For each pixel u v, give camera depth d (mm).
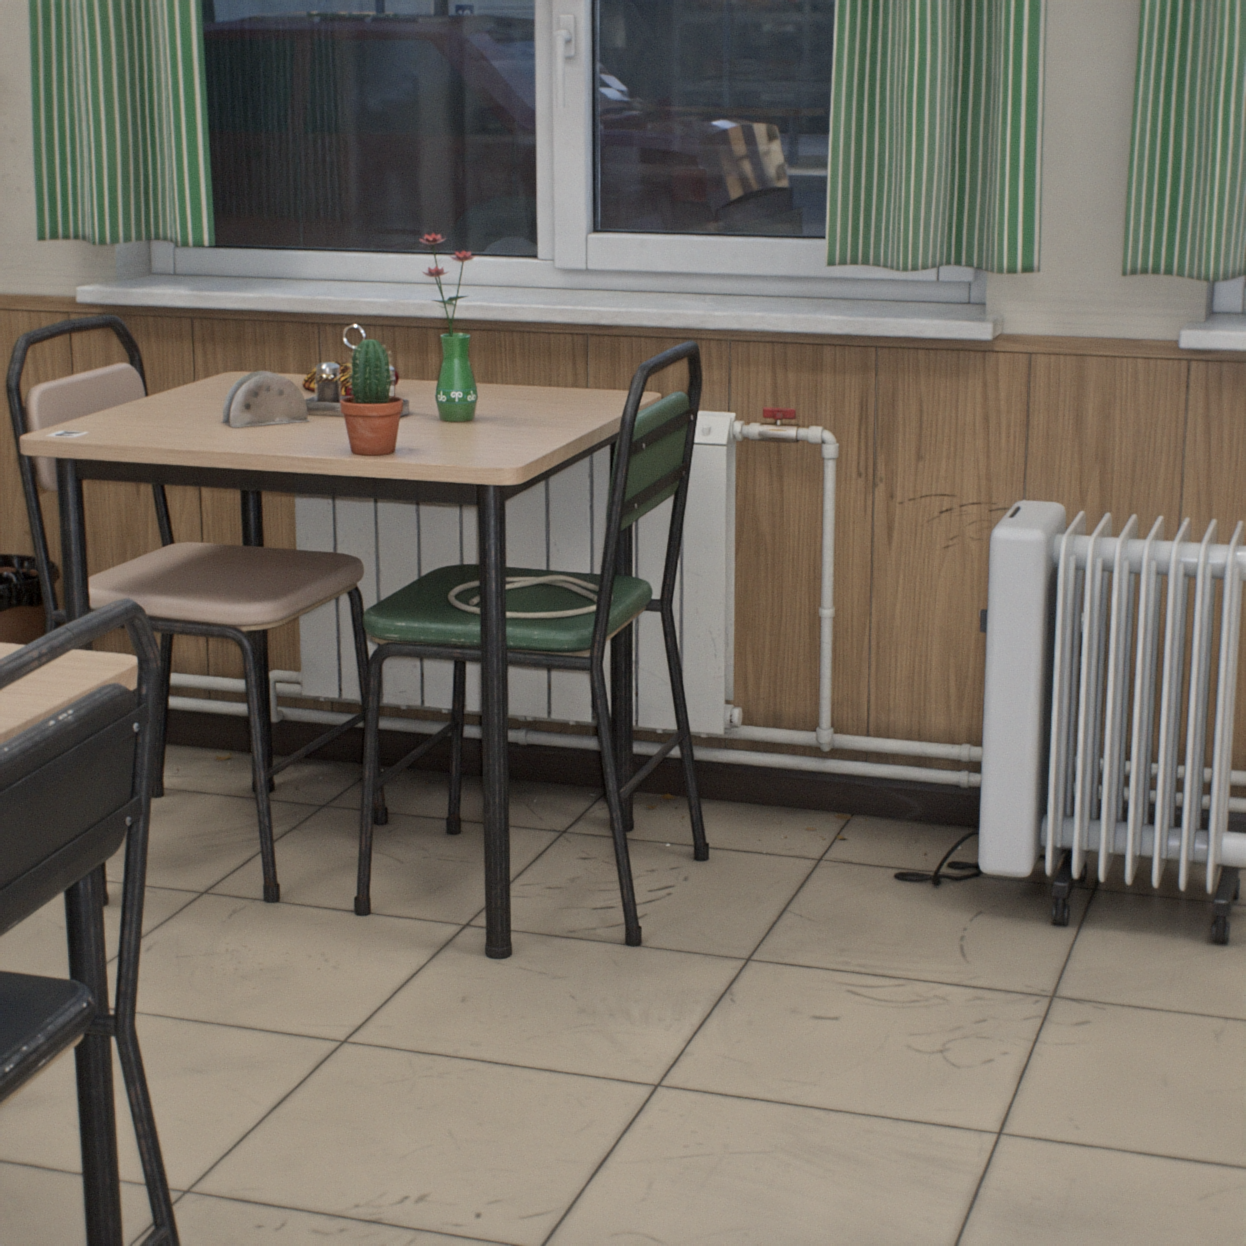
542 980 3509
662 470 3695
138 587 3830
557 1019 3375
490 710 3490
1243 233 3704
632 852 4033
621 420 3454
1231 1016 3380
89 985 2433
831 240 3869
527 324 4191
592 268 4246
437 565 4225
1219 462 3881
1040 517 3650
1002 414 3972
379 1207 2852
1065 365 3921
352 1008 3413
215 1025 3357
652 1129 3046
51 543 4600
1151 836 3718
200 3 4124
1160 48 3682
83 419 3747
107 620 2073
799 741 4172
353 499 4245
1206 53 3619
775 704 4219
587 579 3876
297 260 4442
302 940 3659
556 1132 3039
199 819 4199
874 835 4112
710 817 4204
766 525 4145
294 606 3788
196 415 3781
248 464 3476
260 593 3790
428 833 4126
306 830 4143
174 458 3511
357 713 4446
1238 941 3648
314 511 4275
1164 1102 3118
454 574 3912
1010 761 3660
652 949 3622
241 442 3551
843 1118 3075
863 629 4136
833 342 4029
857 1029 3340
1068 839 3755
